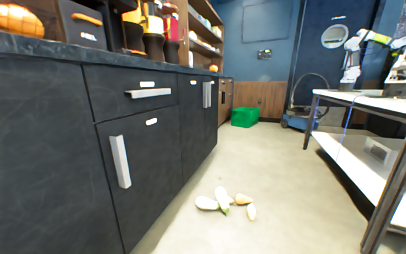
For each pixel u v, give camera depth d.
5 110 0.295
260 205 1.024
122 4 0.688
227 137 2.297
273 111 3.031
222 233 0.837
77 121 0.412
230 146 1.973
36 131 0.339
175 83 0.834
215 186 1.217
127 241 0.629
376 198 0.763
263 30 2.724
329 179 1.284
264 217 0.933
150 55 1.172
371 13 2.223
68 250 0.425
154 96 0.687
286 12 2.531
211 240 0.801
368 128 2.519
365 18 2.260
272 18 2.626
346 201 1.048
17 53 0.288
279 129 2.649
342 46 2.440
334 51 2.494
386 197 0.627
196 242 0.792
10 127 0.303
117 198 0.560
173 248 0.765
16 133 0.311
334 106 2.696
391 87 0.766
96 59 0.421
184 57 1.785
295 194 1.119
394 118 0.631
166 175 0.849
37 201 0.353
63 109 0.380
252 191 1.156
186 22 1.664
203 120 1.291
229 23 2.901
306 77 2.736
